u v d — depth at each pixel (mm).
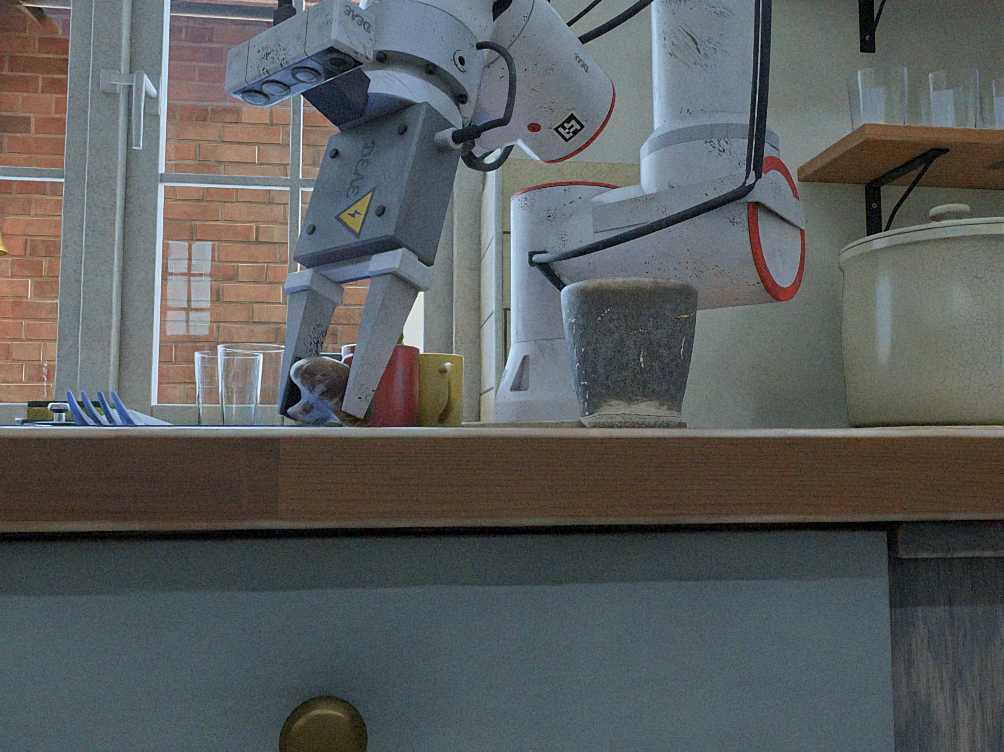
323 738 326
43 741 343
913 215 1181
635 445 351
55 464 322
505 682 368
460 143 441
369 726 359
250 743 353
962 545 396
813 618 388
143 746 347
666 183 682
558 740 369
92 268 1208
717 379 1126
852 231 1167
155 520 325
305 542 362
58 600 348
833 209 1166
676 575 382
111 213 1218
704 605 382
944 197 1190
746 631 384
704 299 694
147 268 1257
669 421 510
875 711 388
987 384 872
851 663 389
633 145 1137
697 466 354
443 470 340
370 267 424
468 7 475
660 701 376
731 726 379
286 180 1303
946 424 890
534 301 756
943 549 395
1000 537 399
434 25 460
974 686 415
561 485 346
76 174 1255
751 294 670
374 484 336
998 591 420
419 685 363
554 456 346
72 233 1248
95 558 351
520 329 768
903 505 364
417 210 433
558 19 550
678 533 384
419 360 918
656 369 499
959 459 369
